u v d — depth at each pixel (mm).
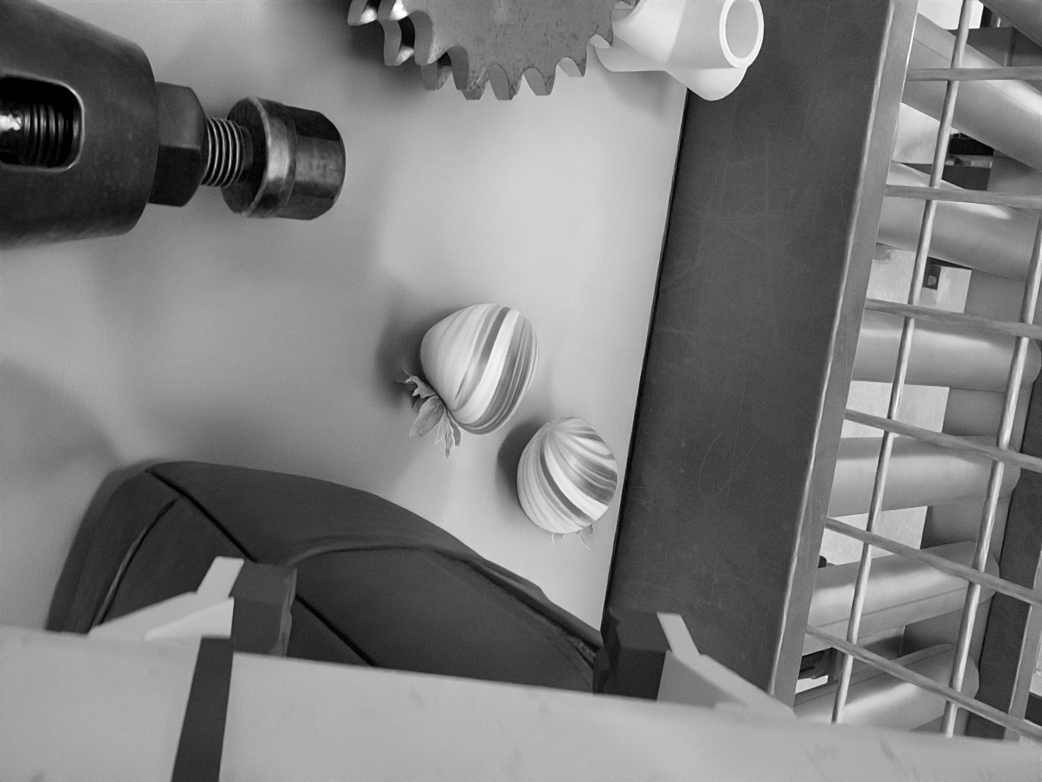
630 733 128
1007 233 1150
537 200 386
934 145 2530
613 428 439
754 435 406
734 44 367
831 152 386
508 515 403
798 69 400
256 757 111
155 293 289
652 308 451
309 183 279
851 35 383
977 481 1211
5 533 272
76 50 224
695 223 434
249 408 316
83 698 115
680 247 440
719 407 419
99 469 287
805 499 388
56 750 106
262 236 309
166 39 280
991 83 1058
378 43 326
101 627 145
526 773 117
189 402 302
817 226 389
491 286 377
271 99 304
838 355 386
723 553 414
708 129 432
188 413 302
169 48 281
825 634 459
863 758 132
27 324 267
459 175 358
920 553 427
